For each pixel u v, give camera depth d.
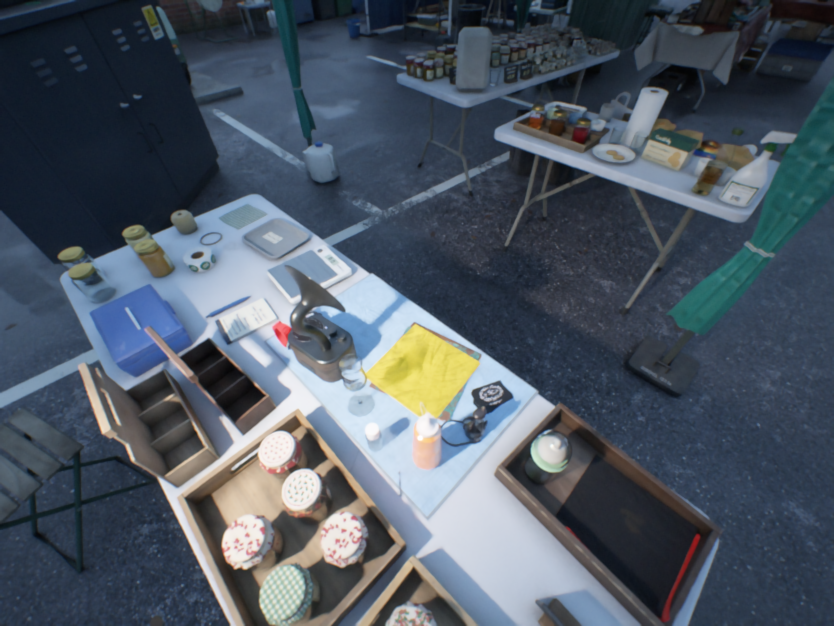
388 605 0.620
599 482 0.744
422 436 0.667
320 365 0.861
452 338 1.010
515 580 0.645
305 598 0.554
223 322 1.057
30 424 1.175
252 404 0.881
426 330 1.028
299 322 0.744
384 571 0.641
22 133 1.689
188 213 1.342
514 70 2.486
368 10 6.612
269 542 0.611
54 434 1.151
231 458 0.738
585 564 0.644
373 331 1.032
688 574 0.608
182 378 0.941
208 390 0.909
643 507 0.711
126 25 2.246
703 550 0.628
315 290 0.711
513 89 2.480
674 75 4.443
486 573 0.653
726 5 3.450
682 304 1.535
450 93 2.376
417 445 0.696
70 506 1.189
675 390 1.674
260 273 1.212
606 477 0.750
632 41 5.740
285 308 1.102
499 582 0.644
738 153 1.589
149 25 2.434
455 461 0.784
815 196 1.075
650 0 5.464
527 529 0.698
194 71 5.433
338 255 1.269
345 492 0.742
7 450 1.119
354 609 0.622
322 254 1.226
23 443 1.133
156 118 2.500
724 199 1.439
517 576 0.649
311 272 1.157
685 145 1.558
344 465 0.785
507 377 0.922
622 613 0.612
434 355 0.966
